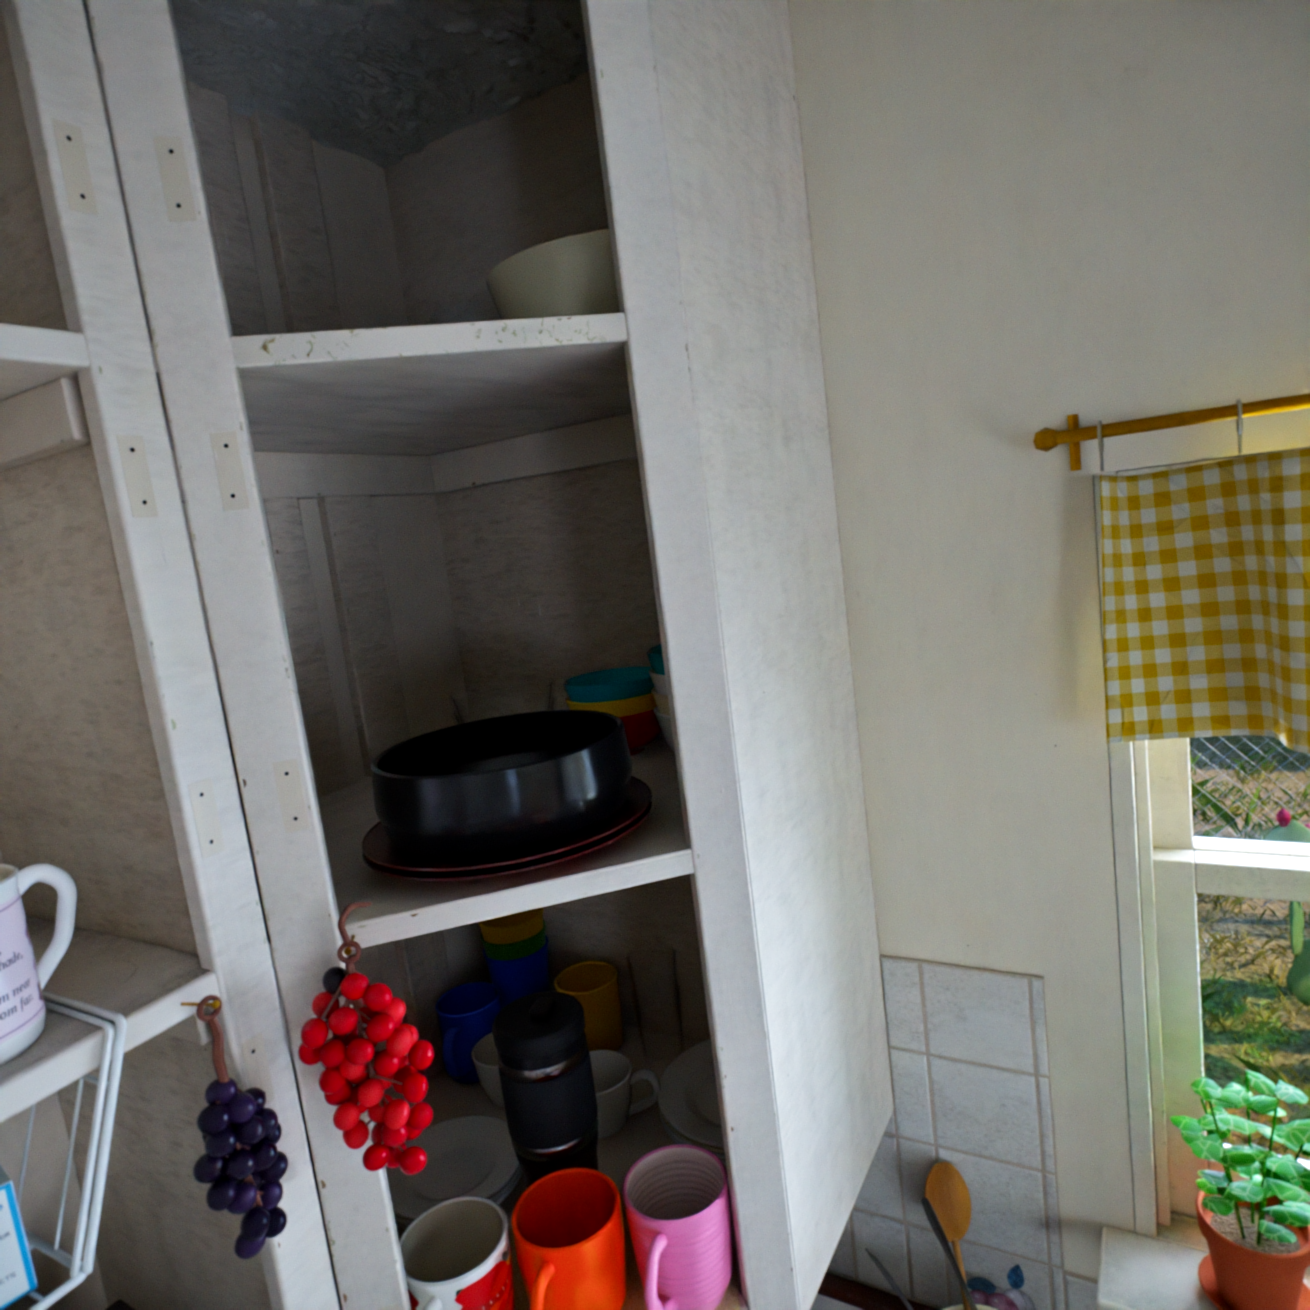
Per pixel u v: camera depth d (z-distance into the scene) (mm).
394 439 970
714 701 671
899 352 856
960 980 937
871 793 954
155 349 549
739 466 705
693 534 653
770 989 719
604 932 1174
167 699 548
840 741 894
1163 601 774
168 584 551
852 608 927
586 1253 693
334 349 578
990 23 768
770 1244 734
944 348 835
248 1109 538
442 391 730
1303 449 654
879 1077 963
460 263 1091
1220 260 719
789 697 779
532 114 1003
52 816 673
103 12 523
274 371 587
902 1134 1005
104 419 522
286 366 578
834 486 909
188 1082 644
